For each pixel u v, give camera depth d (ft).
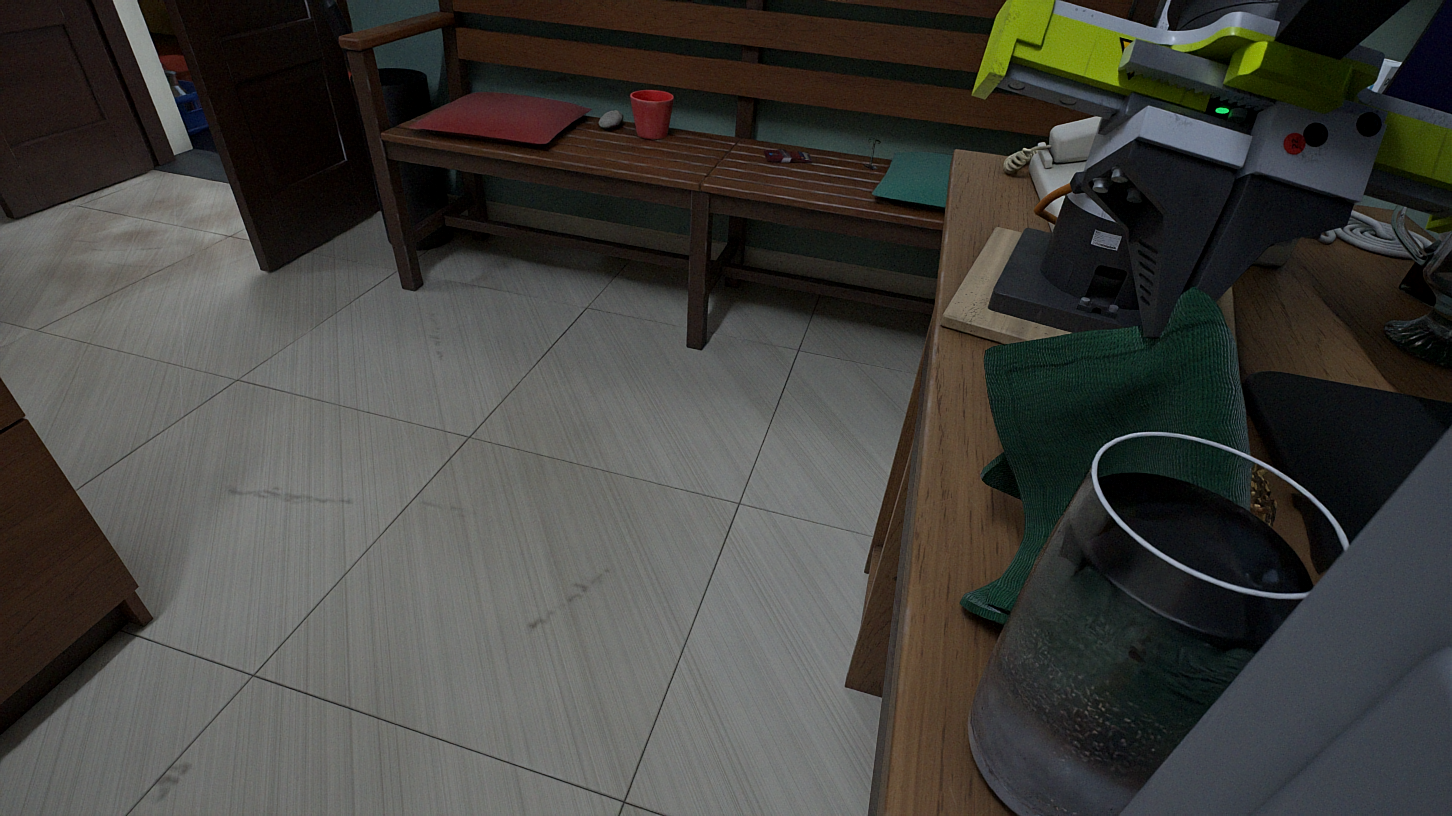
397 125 5.983
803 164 5.731
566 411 5.419
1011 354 1.051
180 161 8.963
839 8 5.685
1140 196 0.906
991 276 1.930
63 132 7.673
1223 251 0.851
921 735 0.937
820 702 3.650
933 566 1.165
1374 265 2.207
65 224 7.442
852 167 5.734
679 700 3.619
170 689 3.527
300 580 4.078
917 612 1.092
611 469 4.940
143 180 8.443
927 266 6.676
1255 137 0.842
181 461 4.785
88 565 3.365
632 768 3.341
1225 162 0.825
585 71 6.270
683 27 5.871
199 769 3.237
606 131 6.136
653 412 5.463
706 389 5.732
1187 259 0.858
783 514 4.689
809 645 3.912
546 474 4.865
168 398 5.295
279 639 3.776
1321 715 0.381
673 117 6.555
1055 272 1.785
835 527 4.623
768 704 3.627
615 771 3.326
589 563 4.281
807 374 5.975
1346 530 1.224
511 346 6.073
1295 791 0.386
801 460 5.112
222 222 7.667
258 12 6.137
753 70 5.888
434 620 3.916
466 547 4.330
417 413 5.306
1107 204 0.930
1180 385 0.882
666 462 5.025
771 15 5.649
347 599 3.995
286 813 3.111
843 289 6.145
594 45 6.139
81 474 4.643
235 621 3.847
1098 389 0.957
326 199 7.276
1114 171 0.868
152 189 8.255
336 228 7.487
